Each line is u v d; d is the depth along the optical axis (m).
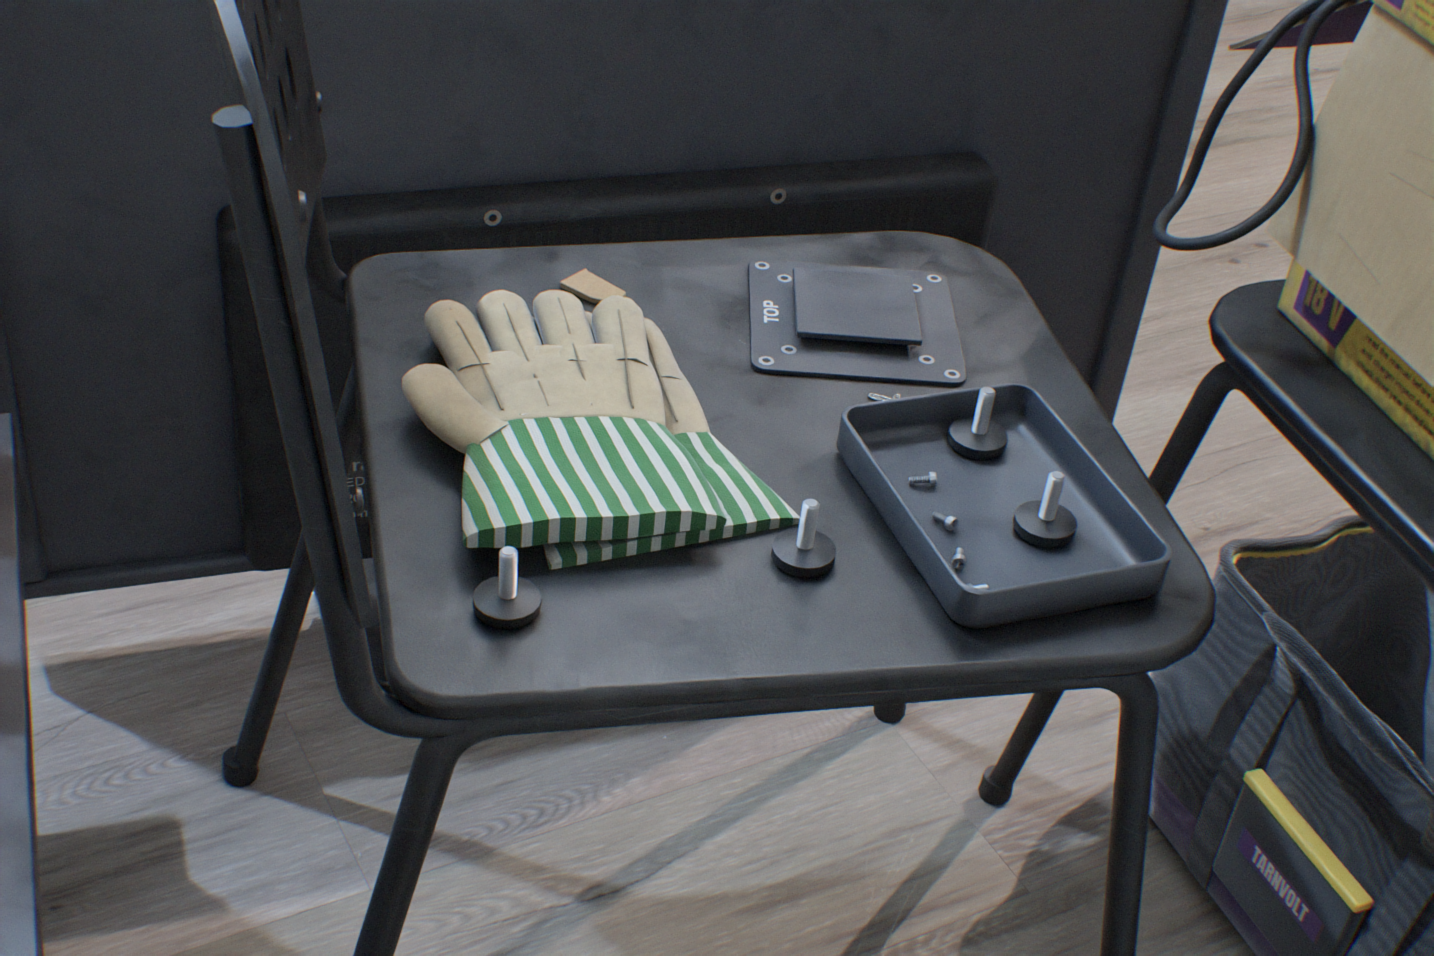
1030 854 1.324
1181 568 0.880
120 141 1.152
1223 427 1.784
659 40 1.221
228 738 1.348
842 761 1.382
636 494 0.851
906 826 1.335
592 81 1.224
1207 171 2.223
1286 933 1.197
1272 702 1.201
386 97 1.187
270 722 1.282
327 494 0.695
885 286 1.041
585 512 0.836
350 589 0.713
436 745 0.790
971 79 1.313
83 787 1.298
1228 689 1.244
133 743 1.336
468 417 0.887
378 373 0.953
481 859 1.277
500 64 1.197
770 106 1.277
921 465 0.924
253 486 1.297
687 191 1.266
